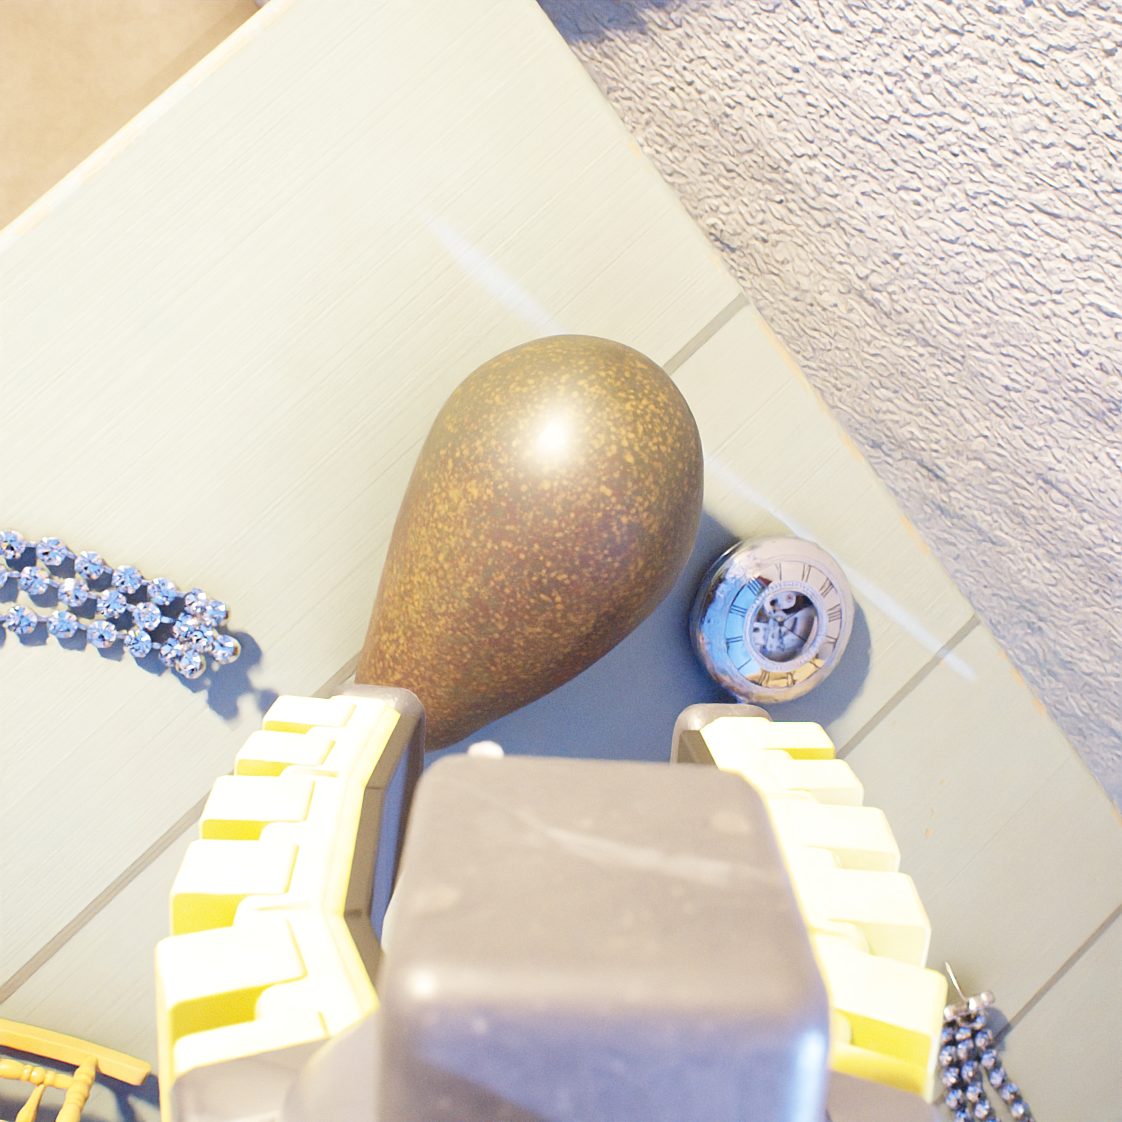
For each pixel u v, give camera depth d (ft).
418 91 0.962
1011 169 1.076
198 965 0.371
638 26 1.412
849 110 1.198
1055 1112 1.419
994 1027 1.361
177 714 0.999
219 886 0.410
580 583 0.855
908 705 1.235
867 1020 0.371
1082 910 1.369
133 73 2.460
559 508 0.837
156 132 0.908
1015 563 1.711
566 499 0.836
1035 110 0.993
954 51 1.018
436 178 0.980
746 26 1.231
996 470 1.541
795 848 0.459
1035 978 1.366
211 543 0.980
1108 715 1.872
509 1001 0.198
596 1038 0.198
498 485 0.849
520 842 0.236
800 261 1.536
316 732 0.522
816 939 0.407
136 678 0.983
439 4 0.954
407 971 0.201
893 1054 0.371
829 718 1.207
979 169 1.110
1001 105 1.022
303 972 0.372
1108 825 1.356
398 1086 0.201
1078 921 1.370
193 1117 0.309
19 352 0.908
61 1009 1.017
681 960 0.205
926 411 1.574
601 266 1.039
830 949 0.399
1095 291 1.112
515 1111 0.201
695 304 1.074
